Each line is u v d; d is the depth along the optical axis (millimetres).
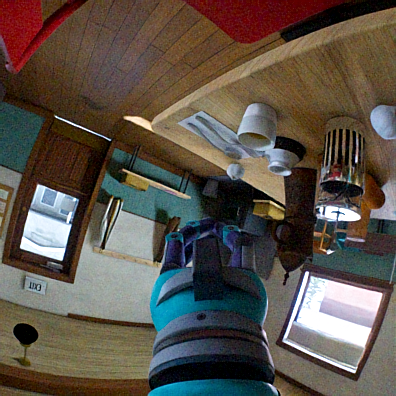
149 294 3519
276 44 886
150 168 3442
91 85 1749
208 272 100
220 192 4175
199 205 3972
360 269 2352
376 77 180
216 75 1290
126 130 2686
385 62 152
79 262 2899
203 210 4024
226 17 434
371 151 326
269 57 247
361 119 266
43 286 2559
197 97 386
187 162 3299
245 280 118
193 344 78
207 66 1226
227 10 410
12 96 2190
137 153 3051
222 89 336
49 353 1767
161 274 141
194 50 1112
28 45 236
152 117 2153
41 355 1661
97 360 2056
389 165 334
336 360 2120
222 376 66
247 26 444
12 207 2354
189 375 68
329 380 2010
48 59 1382
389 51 136
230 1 380
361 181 256
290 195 541
